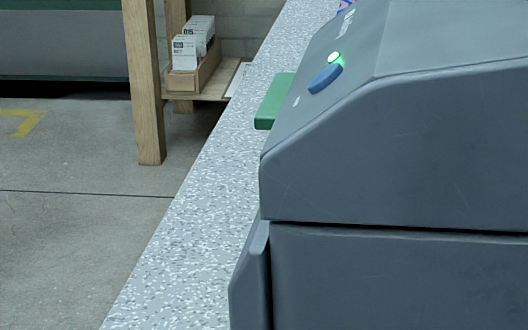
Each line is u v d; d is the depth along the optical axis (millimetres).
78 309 2279
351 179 457
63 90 3586
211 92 2929
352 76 469
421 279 471
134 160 3009
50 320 2243
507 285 464
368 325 487
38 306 2297
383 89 437
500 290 466
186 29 3024
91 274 2416
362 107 442
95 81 3657
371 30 523
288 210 469
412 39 480
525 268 459
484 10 499
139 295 614
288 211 469
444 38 471
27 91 3593
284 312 494
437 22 496
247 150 804
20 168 2993
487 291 468
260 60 1002
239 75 3040
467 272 465
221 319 586
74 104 3455
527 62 422
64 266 2457
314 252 476
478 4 510
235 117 868
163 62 3379
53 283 2386
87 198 2790
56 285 2377
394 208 459
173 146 3091
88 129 3245
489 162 442
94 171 2950
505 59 430
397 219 461
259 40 3287
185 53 2922
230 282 494
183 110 3322
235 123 856
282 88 561
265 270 490
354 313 485
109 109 3397
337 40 564
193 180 758
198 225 692
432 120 438
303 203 466
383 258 470
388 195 457
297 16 1134
